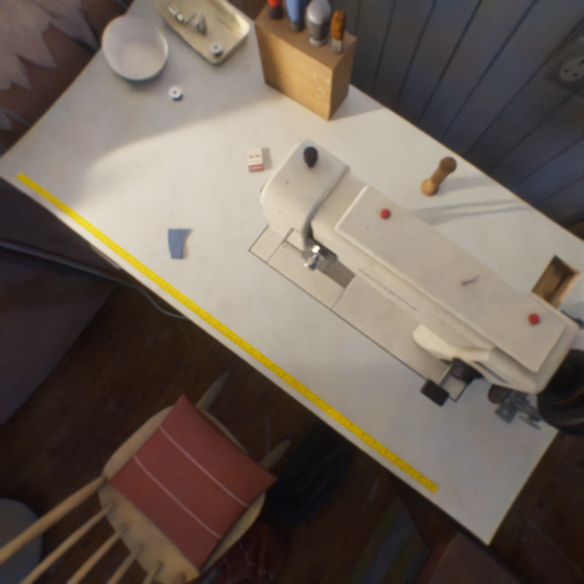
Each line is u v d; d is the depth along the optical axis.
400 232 0.430
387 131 0.721
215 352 1.450
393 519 1.313
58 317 1.240
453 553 0.681
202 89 0.735
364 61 1.297
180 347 1.453
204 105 0.731
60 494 1.397
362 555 1.352
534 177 1.260
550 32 0.891
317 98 0.672
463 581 0.677
